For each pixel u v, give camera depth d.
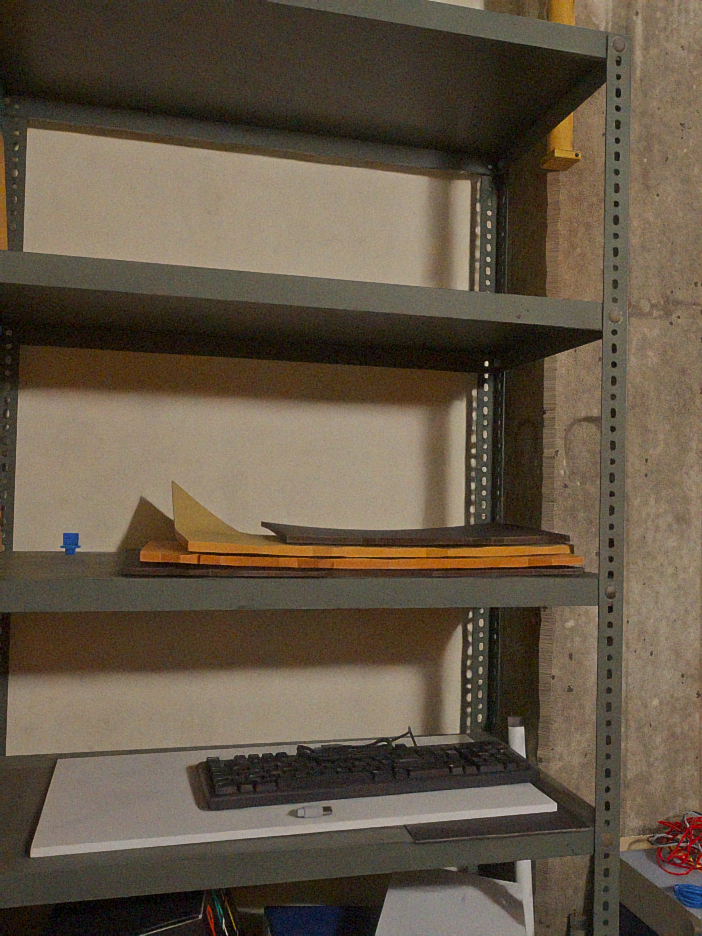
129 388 1.296
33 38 1.071
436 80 1.155
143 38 1.065
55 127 1.278
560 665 1.275
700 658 1.335
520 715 1.339
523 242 1.381
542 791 1.103
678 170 1.343
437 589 0.957
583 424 1.300
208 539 0.970
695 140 1.352
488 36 0.986
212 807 0.978
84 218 1.285
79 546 1.161
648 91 1.333
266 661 1.340
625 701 1.301
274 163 1.359
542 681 1.278
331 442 1.373
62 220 1.277
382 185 1.404
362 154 1.356
